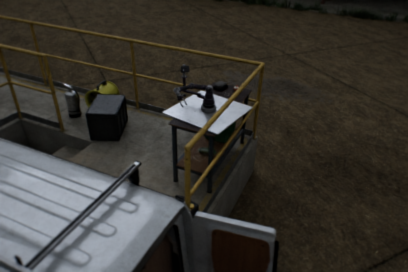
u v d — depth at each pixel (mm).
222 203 3817
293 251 3863
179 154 4345
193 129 3362
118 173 3981
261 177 4971
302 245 3940
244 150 4393
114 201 2077
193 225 2259
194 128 3379
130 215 1989
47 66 4196
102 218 1954
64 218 1936
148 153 4341
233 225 2125
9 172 2280
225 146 3485
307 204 4522
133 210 2018
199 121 3470
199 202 3615
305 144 5760
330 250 3893
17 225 1874
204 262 2425
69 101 4884
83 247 1773
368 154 5569
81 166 2432
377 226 4230
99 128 4449
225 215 4111
